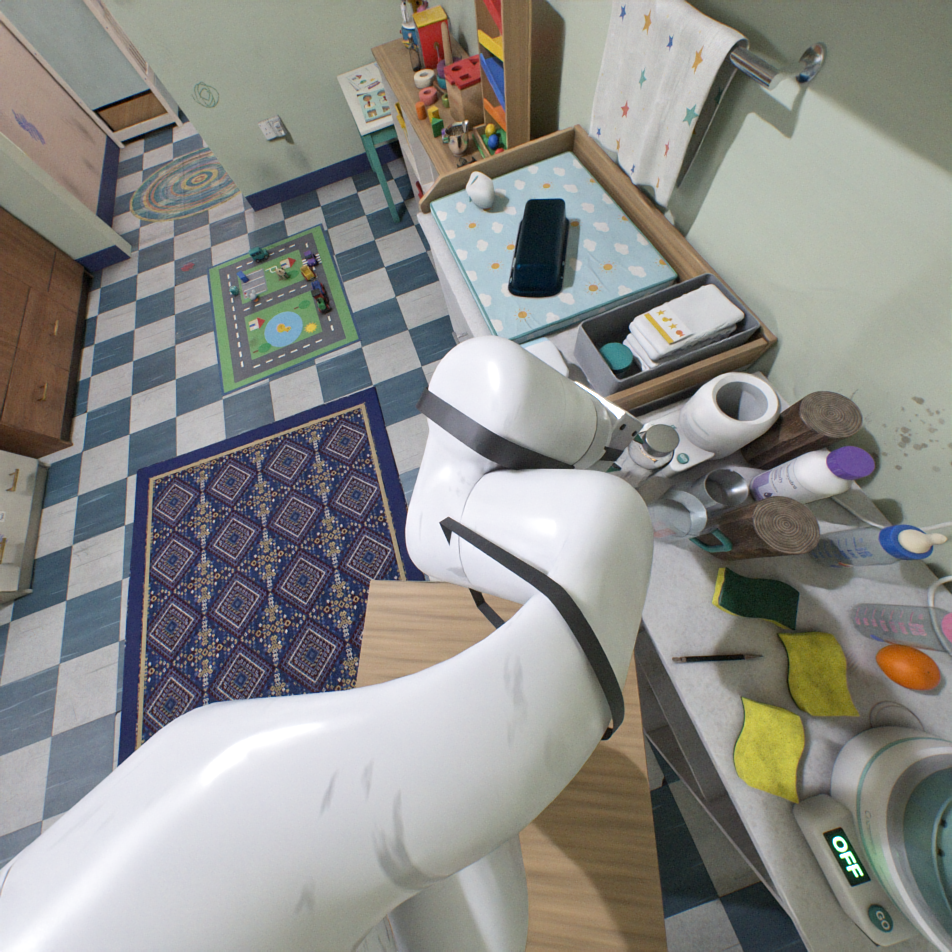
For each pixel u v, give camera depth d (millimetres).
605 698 102
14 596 1676
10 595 1653
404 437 1747
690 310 651
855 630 522
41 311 2105
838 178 479
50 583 1708
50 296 2192
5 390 1785
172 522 1740
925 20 364
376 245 2298
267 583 1564
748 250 639
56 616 1641
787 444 539
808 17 447
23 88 2491
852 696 495
